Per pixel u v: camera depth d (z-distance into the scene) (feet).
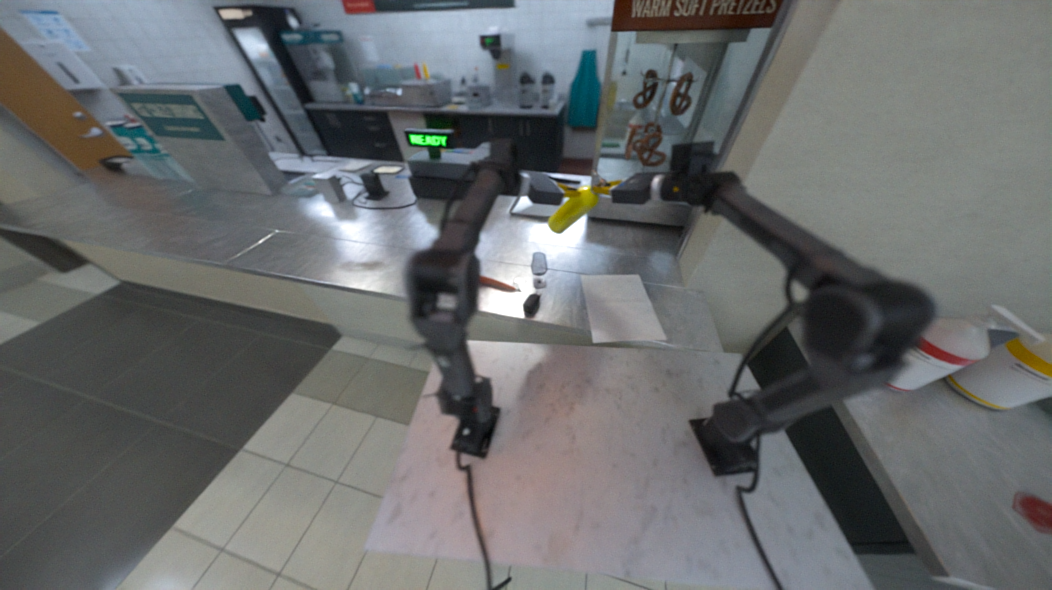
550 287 3.081
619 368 2.203
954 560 1.574
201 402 5.204
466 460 1.748
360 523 3.869
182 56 10.224
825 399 1.075
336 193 4.641
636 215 3.913
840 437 2.234
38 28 7.607
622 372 2.177
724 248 2.596
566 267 3.336
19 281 7.835
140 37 9.263
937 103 1.632
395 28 11.718
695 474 1.671
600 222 4.102
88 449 4.638
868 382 0.941
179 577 3.512
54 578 3.526
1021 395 2.021
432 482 1.665
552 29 10.543
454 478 1.678
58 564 3.620
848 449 2.160
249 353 5.994
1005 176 1.782
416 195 4.625
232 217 4.430
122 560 3.637
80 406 5.190
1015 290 2.242
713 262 2.728
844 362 0.940
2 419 5.037
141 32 9.268
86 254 6.686
